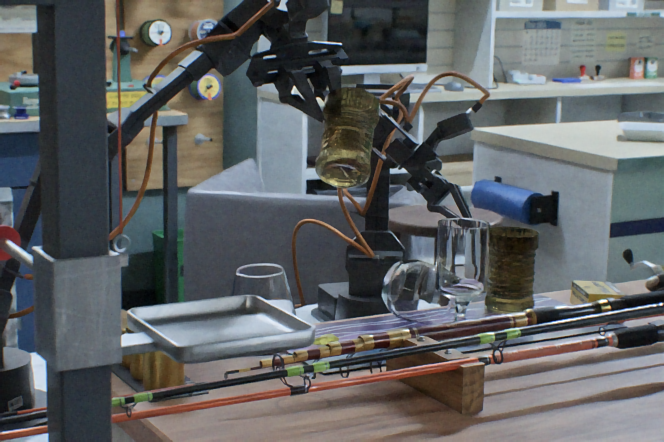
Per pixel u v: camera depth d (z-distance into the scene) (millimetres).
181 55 5032
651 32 6183
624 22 6090
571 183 3584
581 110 6063
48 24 918
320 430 1438
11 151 4124
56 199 938
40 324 980
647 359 1723
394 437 1421
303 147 4964
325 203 3842
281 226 3875
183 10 5000
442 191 1926
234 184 4144
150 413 1320
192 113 5100
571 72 5992
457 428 1452
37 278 976
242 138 5252
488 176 3922
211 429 1434
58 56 917
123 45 4472
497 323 1670
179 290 4968
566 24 5925
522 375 1645
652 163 3457
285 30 1805
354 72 5280
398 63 5382
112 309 967
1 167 4118
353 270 2211
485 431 1445
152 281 5177
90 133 939
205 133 5144
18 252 1101
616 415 1505
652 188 3510
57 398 976
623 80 5979
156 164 5067
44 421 1792
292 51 1806
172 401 1522
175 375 1539
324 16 5176
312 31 5293
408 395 1560
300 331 1012
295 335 1010
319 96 1825
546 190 3683
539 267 3741
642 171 3480
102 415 986
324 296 2358
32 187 1791
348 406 1517
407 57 5400
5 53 4699
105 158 949
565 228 3623
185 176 5137
